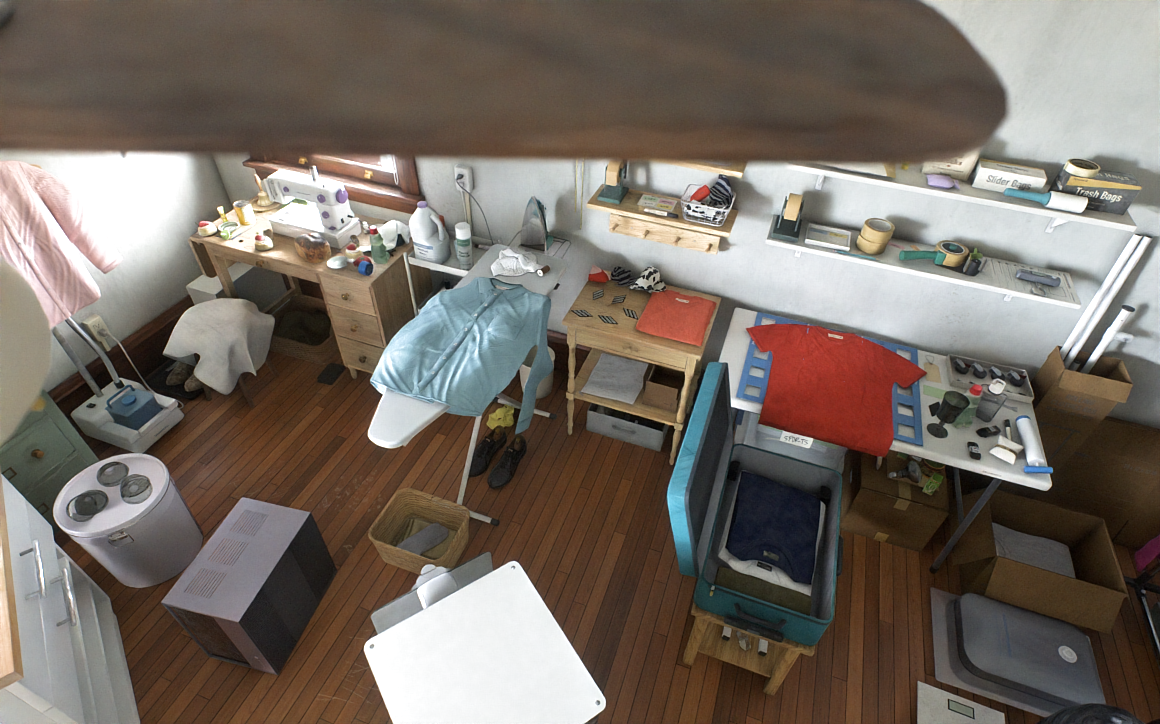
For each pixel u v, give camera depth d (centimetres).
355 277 288.9
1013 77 202.0
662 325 266.8
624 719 224.3
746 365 255.3
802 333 271.5
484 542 274.7
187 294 352.5
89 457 262.8
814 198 248.4
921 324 267.0
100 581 254.5
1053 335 250.9
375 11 22.7
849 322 278.0
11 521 180.0
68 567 212.8
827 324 282.4
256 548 219.5
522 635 157.6
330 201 292.4
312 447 309.9
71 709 161.8
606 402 299.3
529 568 266.4
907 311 265.4
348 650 238.2
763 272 276.7
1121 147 204.1
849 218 248.7
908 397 245.3
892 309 267.2
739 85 21.3
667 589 261.9
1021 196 205.0
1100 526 260.4
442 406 211.6
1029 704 230.5
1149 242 215.6
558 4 23.9
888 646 247.8
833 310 276.9
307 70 20.2
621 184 258.4
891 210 241.3
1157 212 212.2
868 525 279.2
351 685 229.1
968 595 249.9
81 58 19.8
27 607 164.9
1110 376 245.4
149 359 338.0
